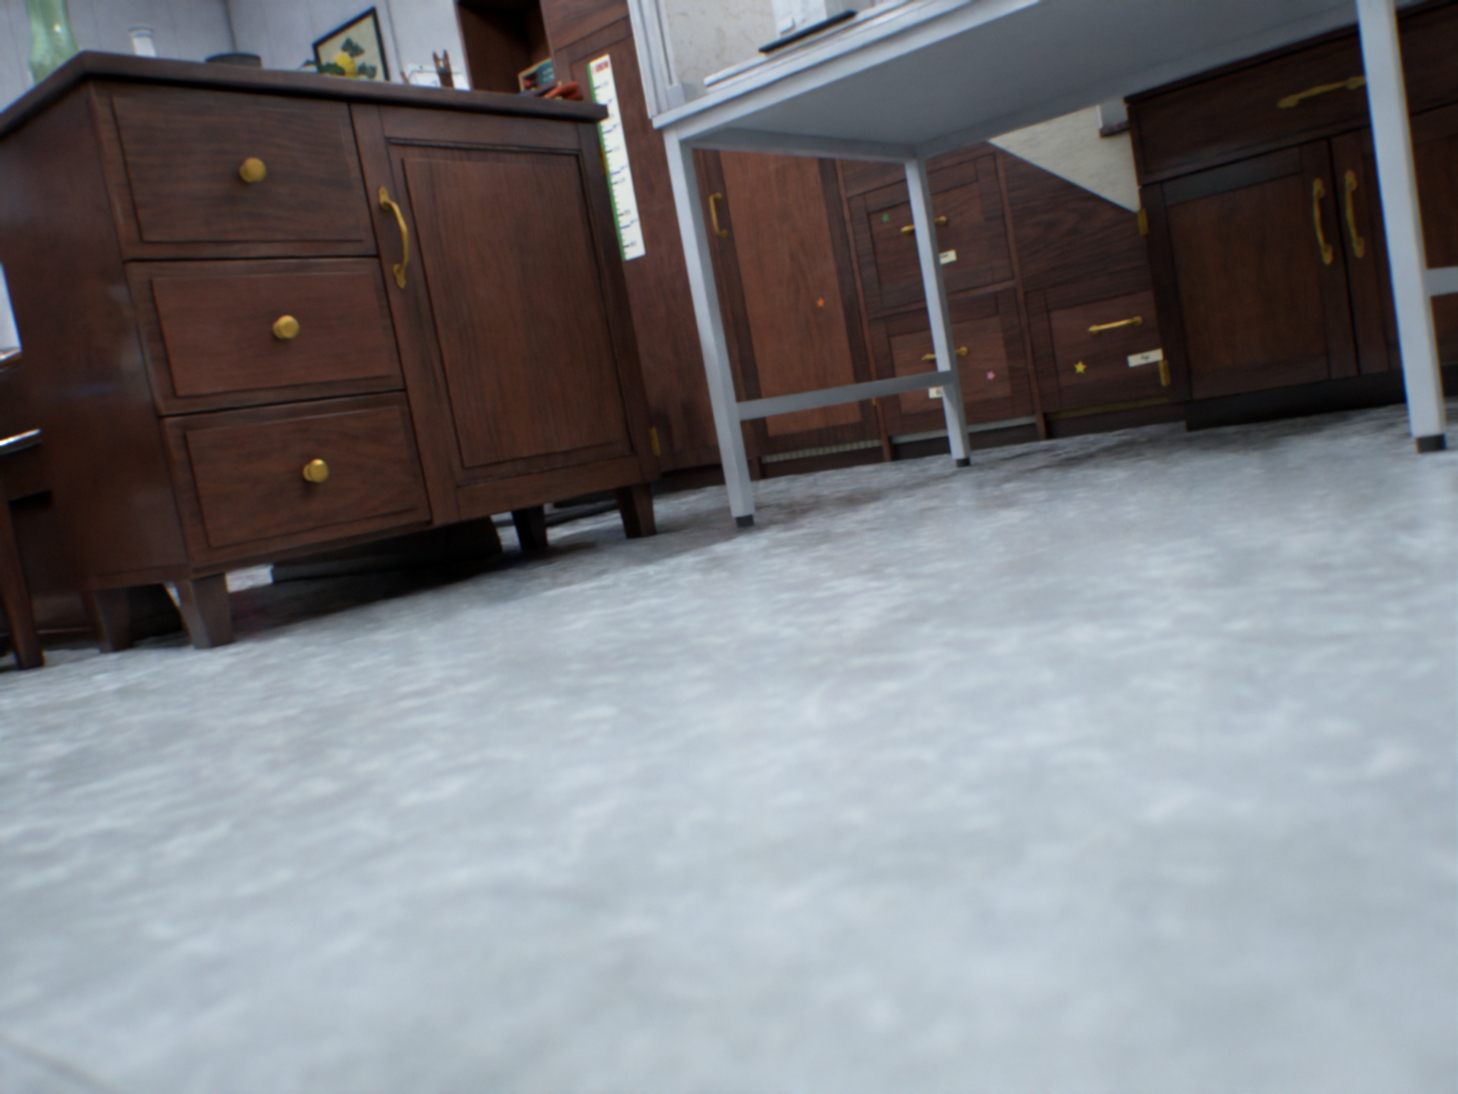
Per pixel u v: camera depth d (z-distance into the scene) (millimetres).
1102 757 583
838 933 440
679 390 4077
